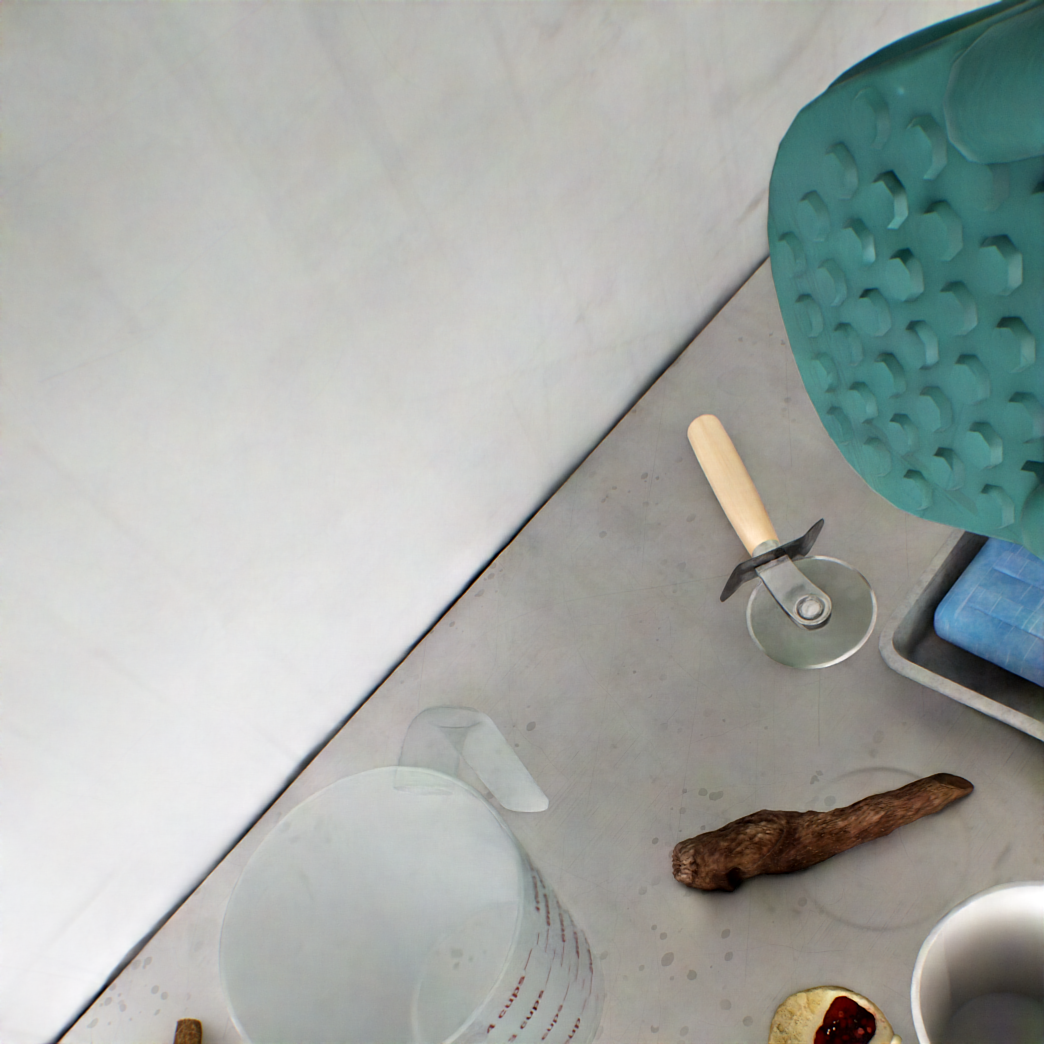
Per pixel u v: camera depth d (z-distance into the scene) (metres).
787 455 0.547
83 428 0.365
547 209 0.483
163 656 0.441
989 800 0.433
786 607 0.491
